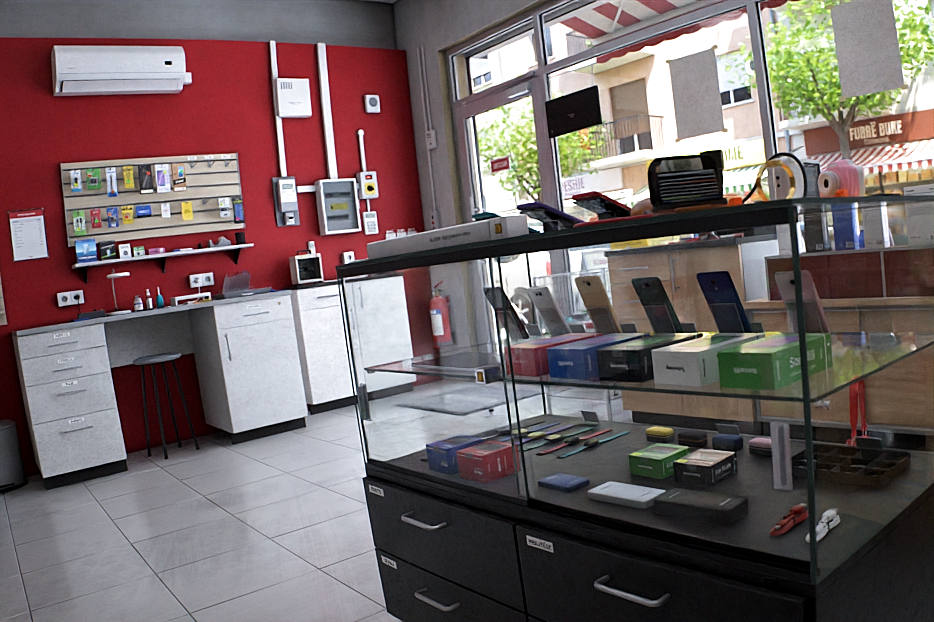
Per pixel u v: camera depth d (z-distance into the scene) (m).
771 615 0.962
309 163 5.368
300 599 2.116
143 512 3.125
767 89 3.765
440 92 5.654
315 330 5.174
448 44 5.493
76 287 4.237
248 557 2.493
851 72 3.415
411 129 5.978
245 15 5.089
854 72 3.404
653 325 1.624
